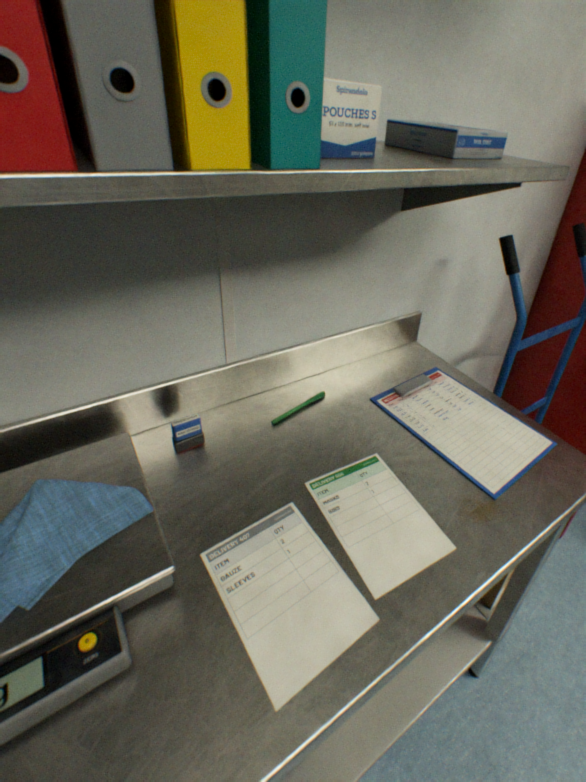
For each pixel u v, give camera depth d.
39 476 0.585
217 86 0.386
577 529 1.652
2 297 0.550
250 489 0.664
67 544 0.500
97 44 0.273
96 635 0.439
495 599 1.315
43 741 0.395
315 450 0.750
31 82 0.263
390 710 0.932
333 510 0.643
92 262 0.594
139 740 0.401
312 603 0.522
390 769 1.009
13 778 0.373
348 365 0.998
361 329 0.977
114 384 0.696
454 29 0.770
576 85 1.058
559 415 1.481
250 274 0.753
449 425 0.836
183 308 0.707
